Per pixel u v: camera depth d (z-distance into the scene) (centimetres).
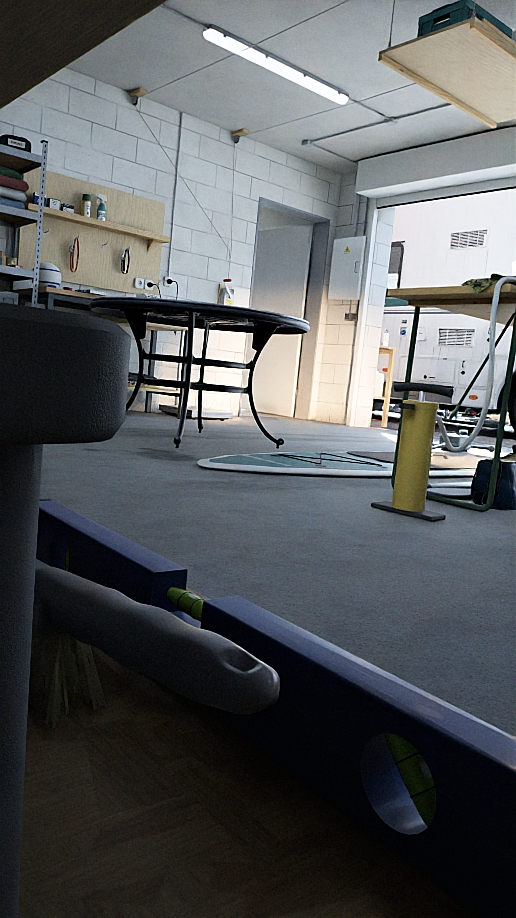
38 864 21.7
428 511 218.7
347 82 479.5
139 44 452.0
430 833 22.6
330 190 688.2
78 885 21.0
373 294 671.7
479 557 168.6
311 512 206.0
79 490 204.0
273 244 748.3
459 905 21.7
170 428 449.3
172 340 596.1
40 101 491.9
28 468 13.5
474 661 101.1
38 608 28.2
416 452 213.6
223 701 20.4
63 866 21.7
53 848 22.5
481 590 139.4
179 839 23.6
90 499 192.4
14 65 71.7
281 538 168.2
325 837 24.5
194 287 602.1
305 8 387.9
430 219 795.6
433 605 126.4
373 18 391.1
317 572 141.0
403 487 215.9
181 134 568.1
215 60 465.4
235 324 392.9
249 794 26.6
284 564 144.7
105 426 13.0
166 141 562.2
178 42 444.2
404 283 824.5
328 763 26.4
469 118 519.4
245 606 33.0
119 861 22.2
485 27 308.6
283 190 649.4
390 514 215.7
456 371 769.4
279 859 23.1
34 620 28.1
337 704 26.1
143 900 20.6
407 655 101.0
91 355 12.3
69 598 27.1
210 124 586.6
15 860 14.8
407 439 214.6
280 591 125.9
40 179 449.9
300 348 741.2
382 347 703.1
